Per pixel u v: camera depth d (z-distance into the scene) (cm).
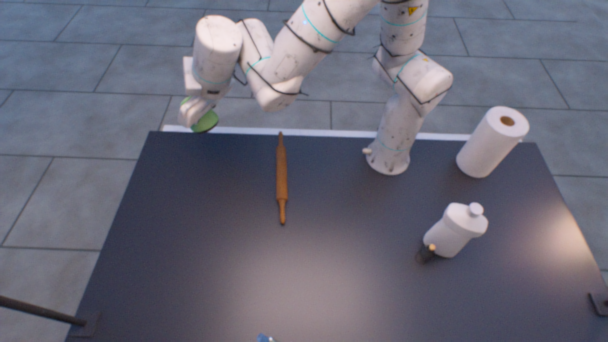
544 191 110.1
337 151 118.6
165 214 102.8
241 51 73.5
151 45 273.5
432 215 104.2
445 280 92.3
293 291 89.9
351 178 111.9
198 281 91.0
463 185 111.0
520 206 106.6
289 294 89.4
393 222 102.5
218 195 107.1
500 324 85.9
